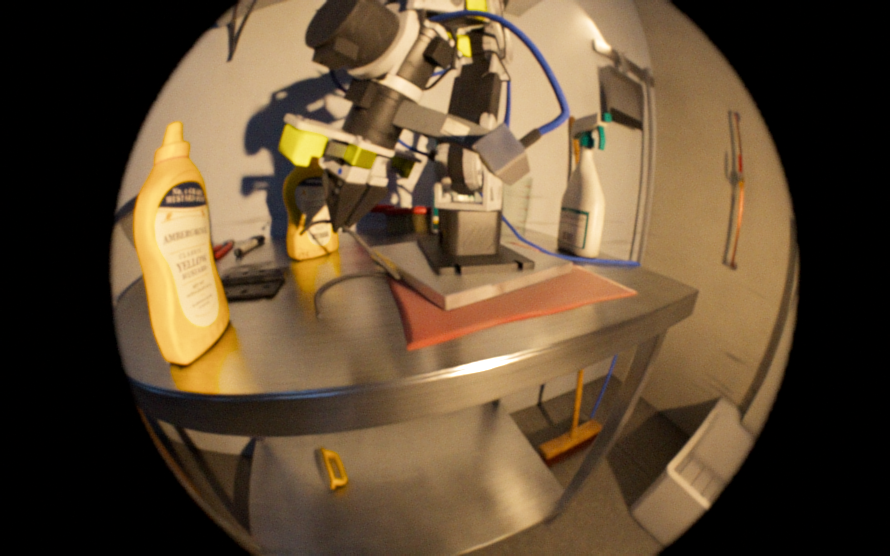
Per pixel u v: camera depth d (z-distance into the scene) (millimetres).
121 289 368
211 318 165
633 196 1026
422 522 532
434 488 645
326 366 167
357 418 161
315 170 381
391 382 161
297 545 362
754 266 594
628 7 695
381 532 485
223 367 145
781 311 418
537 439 1020
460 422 906
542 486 637
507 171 161
